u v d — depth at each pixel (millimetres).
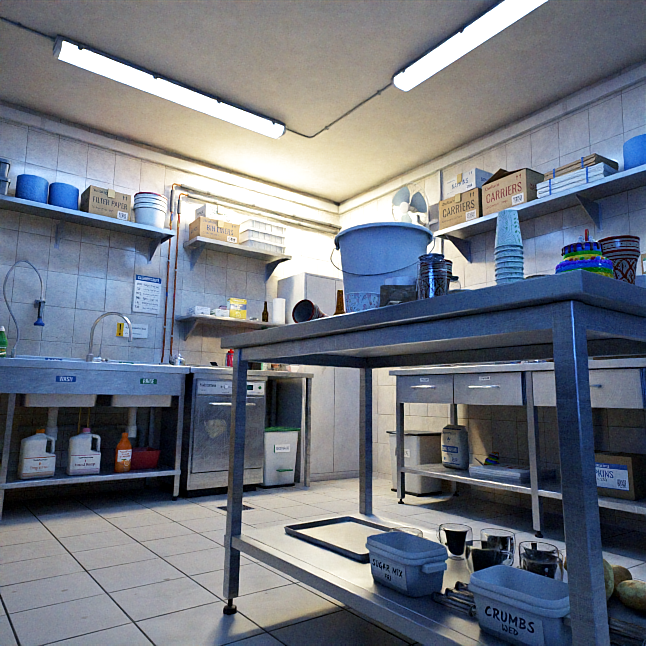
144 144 4358
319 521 1881
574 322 881
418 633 1079
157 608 1758
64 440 3759
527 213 3606
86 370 3295
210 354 4491
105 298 4032
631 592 1179
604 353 1420
